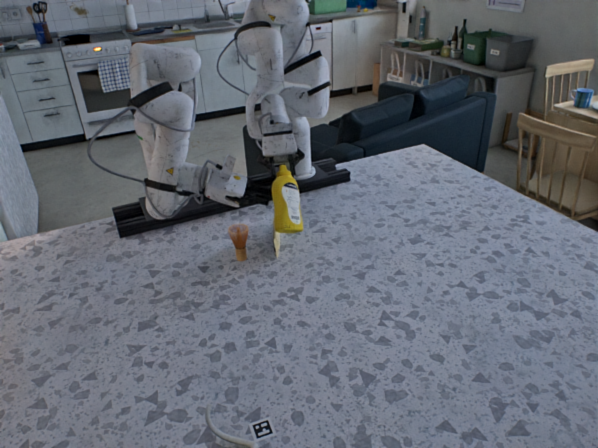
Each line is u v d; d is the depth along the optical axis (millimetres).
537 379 971
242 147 4403
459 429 881
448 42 4659
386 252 1382
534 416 898
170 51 1180
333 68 5406
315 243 1439
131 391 990
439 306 1173
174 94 1172
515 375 982
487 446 850
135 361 1061
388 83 3677
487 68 4023
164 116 1165
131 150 4459
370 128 2575
